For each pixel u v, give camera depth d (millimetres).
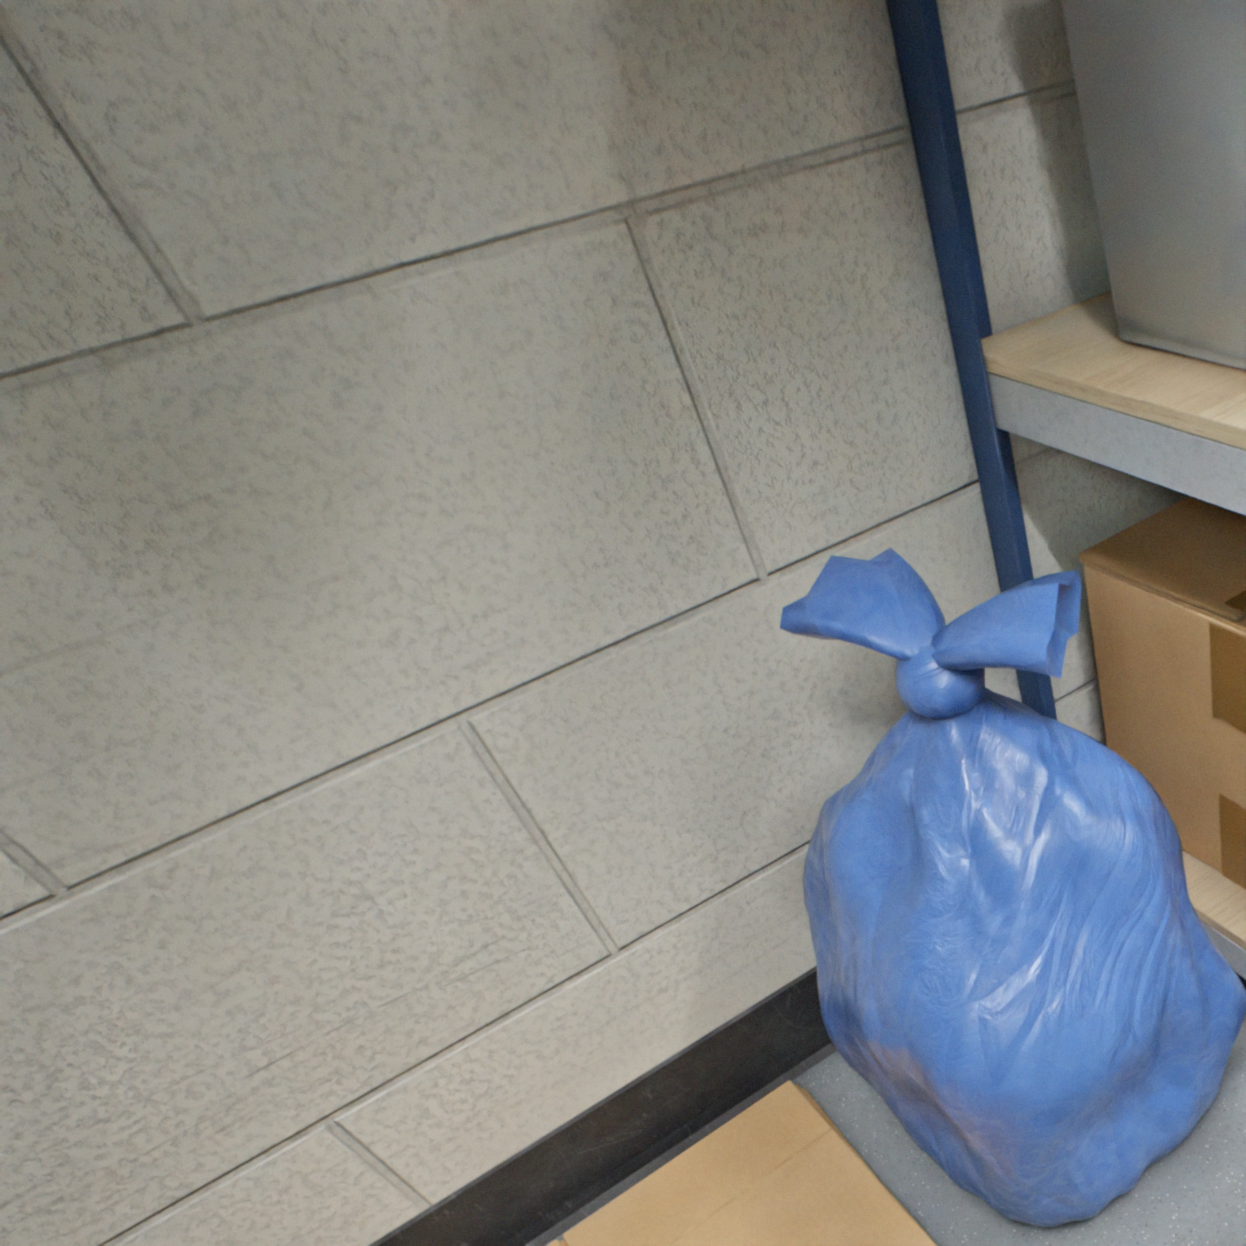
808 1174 913
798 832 891
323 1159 764
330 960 697
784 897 917
